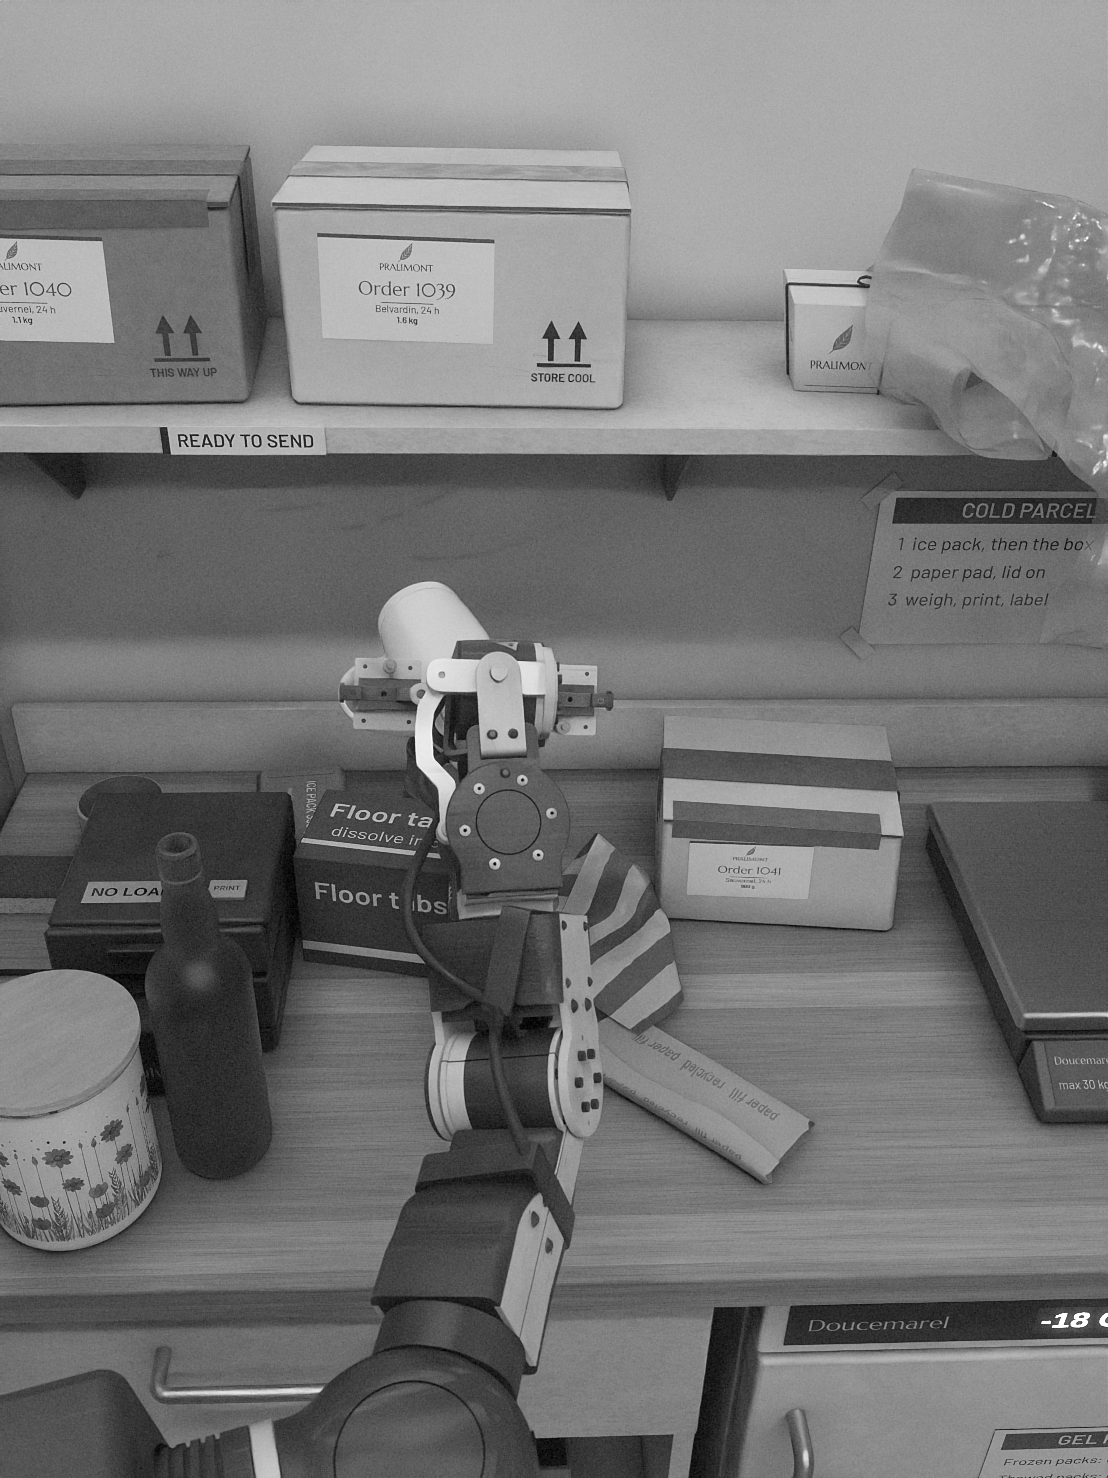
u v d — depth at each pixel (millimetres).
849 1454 1175
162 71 1129
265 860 1154
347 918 1212
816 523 1374
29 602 1389
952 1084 1145
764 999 1222
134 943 1081
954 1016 1209
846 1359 1103
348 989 1222
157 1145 1030
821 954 1271
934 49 1142
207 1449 565
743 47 1136
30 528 1345
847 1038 1185
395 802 1249
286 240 992
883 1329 1083
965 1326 1085
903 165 1191
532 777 742
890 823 1243
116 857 1154
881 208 1210
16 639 1412
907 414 1071
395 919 1203
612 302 1017
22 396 1041
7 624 1402
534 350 1037
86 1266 989
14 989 988
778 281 1242
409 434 1034
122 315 1015
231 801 1220
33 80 1129
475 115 1156
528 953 727
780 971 1251
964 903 1261
